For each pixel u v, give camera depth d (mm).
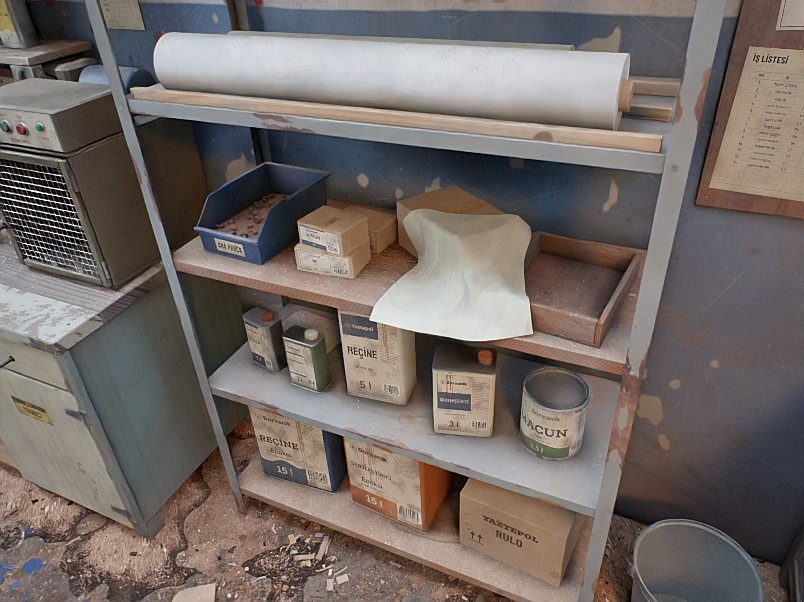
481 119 1030
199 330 2029
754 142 1285
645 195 1449
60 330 1560
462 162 1606
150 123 1696
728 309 1508
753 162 1306
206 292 2023
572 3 1303
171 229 1844
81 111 1497
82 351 1624
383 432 1597
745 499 1783
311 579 1891
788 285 1417
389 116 1087
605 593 1791
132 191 1685
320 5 1546
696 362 1620
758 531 1824
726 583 1644
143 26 1809
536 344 1203
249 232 1558
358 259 1436
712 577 1684
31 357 1626
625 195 1469
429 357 1843
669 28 1252
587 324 1162
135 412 1841
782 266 1401
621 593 1798
